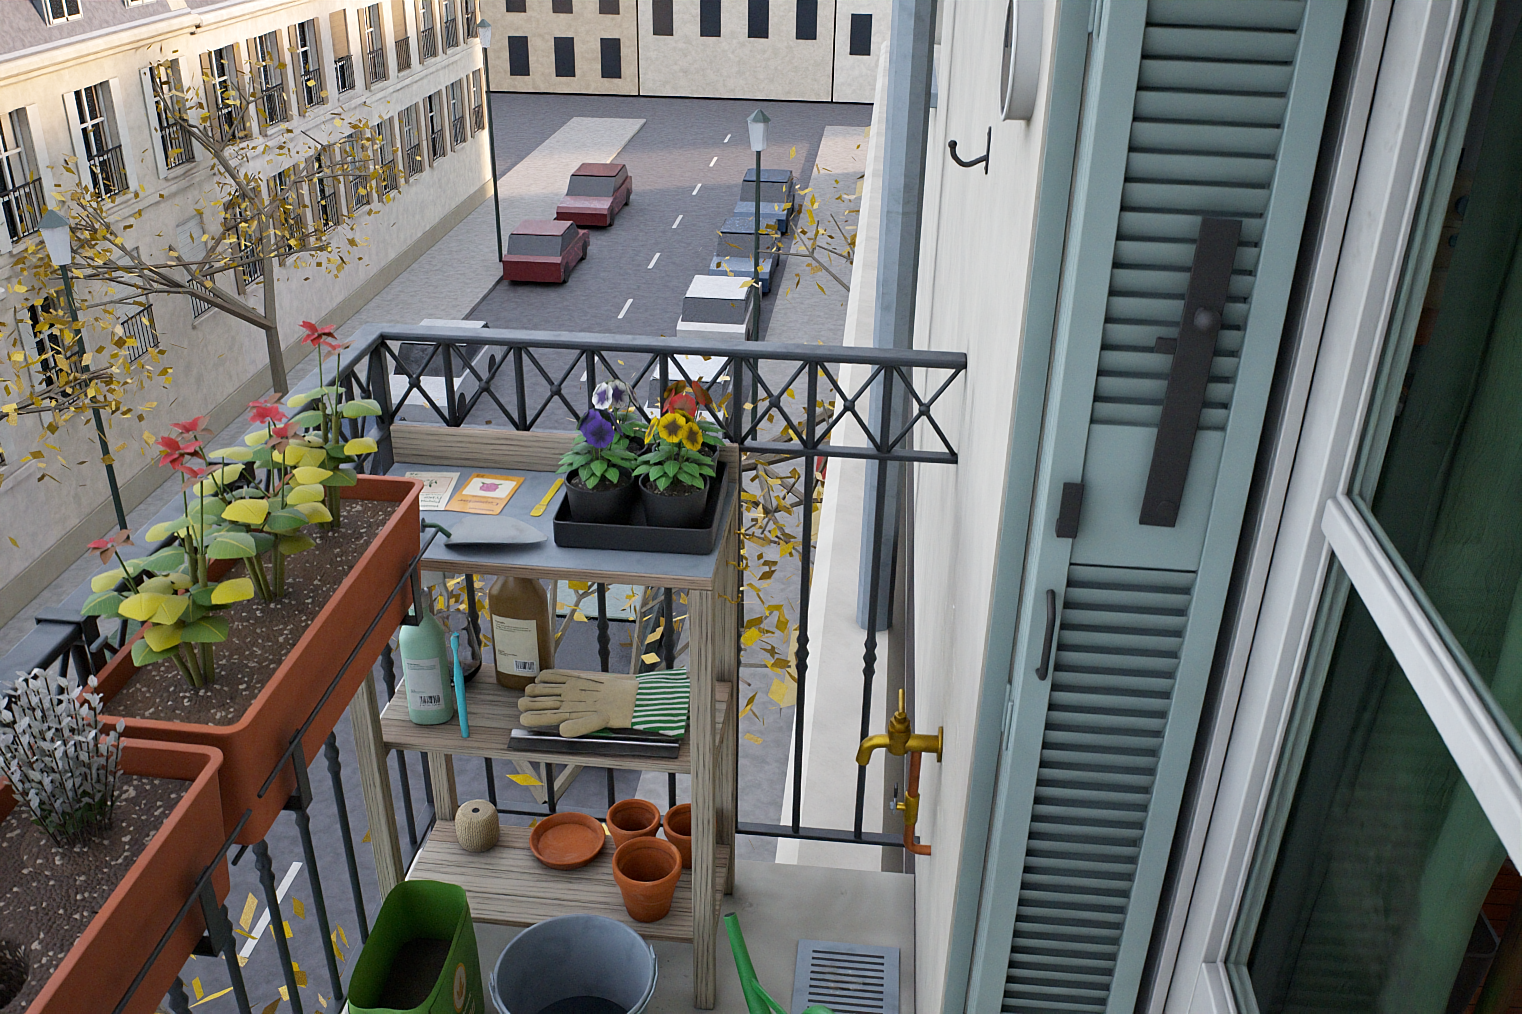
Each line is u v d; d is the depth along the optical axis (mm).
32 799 1008
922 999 1902
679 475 1686
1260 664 1195
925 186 4321
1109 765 1308
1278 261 1045
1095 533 1182
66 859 1016
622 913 2066
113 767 1035
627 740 1899
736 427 1915
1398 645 906
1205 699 1311
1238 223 1026
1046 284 1140
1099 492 1163
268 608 1350
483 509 1827
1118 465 1149
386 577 1488
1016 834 1347
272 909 1678
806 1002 2056
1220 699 1256
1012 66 1129
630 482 1729
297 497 1288
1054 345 1168
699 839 1880
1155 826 1323
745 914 2229
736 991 2079
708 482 1733
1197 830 1326
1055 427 1134
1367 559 979
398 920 1952
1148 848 1337
